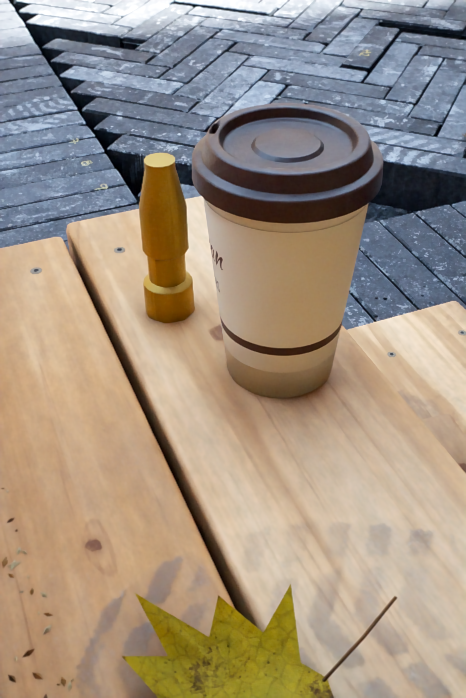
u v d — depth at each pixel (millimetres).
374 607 364
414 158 1308
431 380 749
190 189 1231
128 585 373
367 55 1639
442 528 398
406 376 754
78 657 346
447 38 1736
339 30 1775
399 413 459
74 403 466
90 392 473
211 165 389
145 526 399
